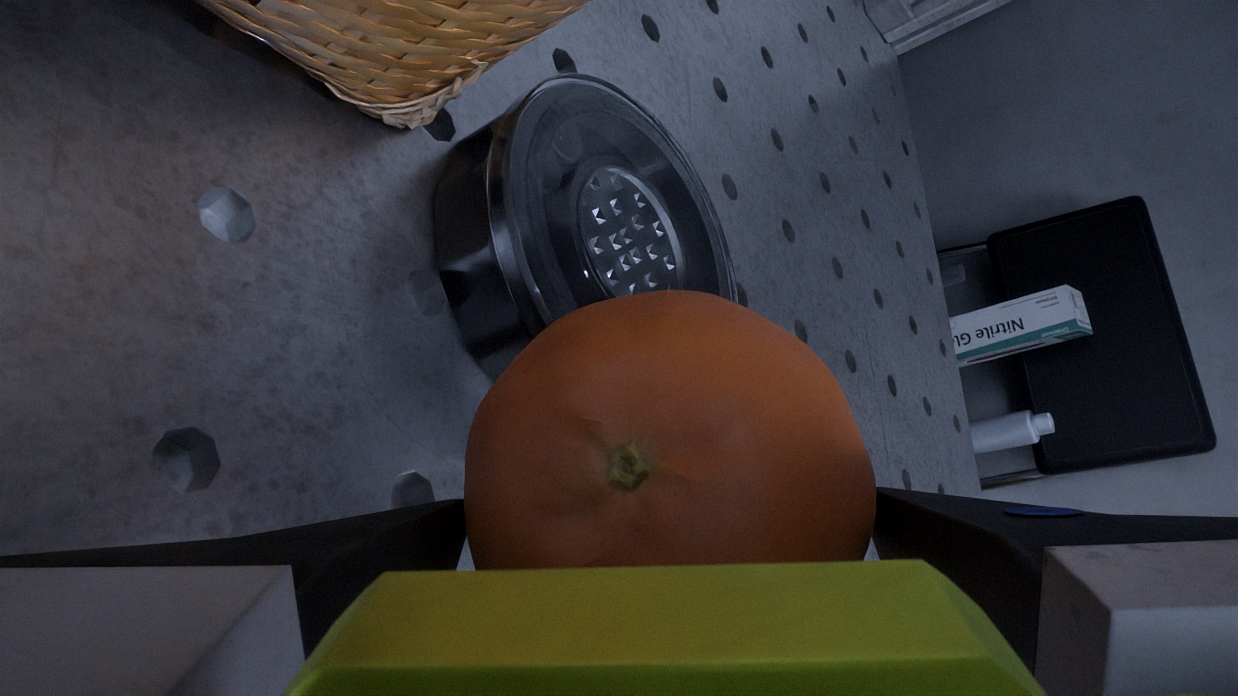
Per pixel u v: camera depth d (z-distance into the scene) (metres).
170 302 0.157
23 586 0.071
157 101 0.165
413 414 0.195
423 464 0.193
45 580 0.072
